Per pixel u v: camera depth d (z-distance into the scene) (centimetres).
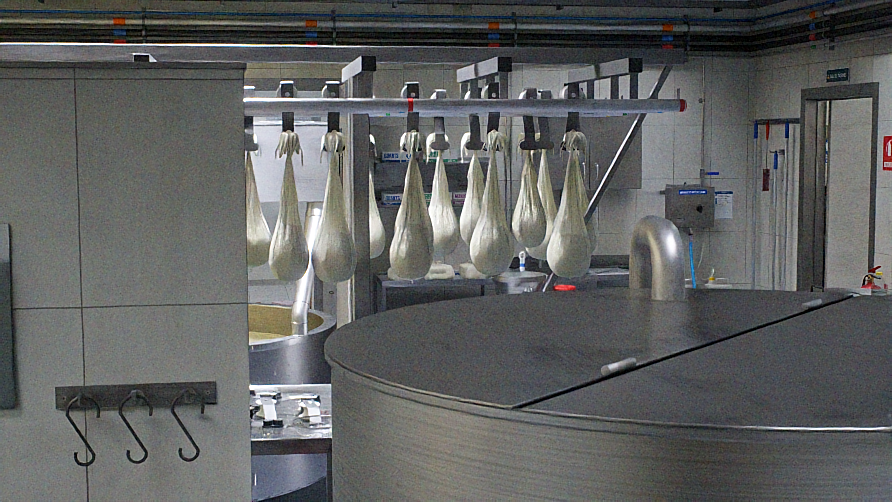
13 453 218.5
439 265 850.6
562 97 431.0
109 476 221.6
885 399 117.1
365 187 432.1
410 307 183.7
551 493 114.3
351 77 429.0
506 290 677.7
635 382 125.8
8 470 218.6
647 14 908.2
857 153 847.0
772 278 886.6
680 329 161.3
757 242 926.8
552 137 874.2
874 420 108.4
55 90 214.0
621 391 121.4
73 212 216.4
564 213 430.6
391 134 885.2
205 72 217.9
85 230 217.0
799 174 853.9
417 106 397.1
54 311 217.4
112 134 216.3
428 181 892.4
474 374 130.9
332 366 141.6
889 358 139.0
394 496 128.7
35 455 219.1
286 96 410.5
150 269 219.5
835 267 852.0
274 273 415.5
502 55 441.8
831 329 160.3
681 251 191.8
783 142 879.0
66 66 213.4
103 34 839.5
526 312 177.9
